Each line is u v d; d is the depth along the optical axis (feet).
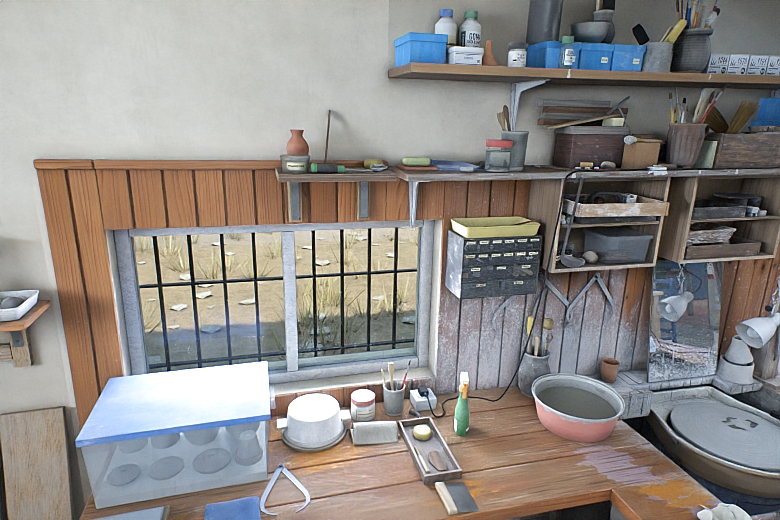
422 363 6.920
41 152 4.891
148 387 5.320
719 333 7.766
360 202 5.705
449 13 5.254
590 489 5.120
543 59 5.270
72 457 5.756
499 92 5.895
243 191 5.414
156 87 4.985
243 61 5.118
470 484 5.135
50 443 5.522
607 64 5.392
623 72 5.286
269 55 5.164
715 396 7.243
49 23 4.645
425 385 6.670
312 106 5.401
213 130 5.216
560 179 5.657
